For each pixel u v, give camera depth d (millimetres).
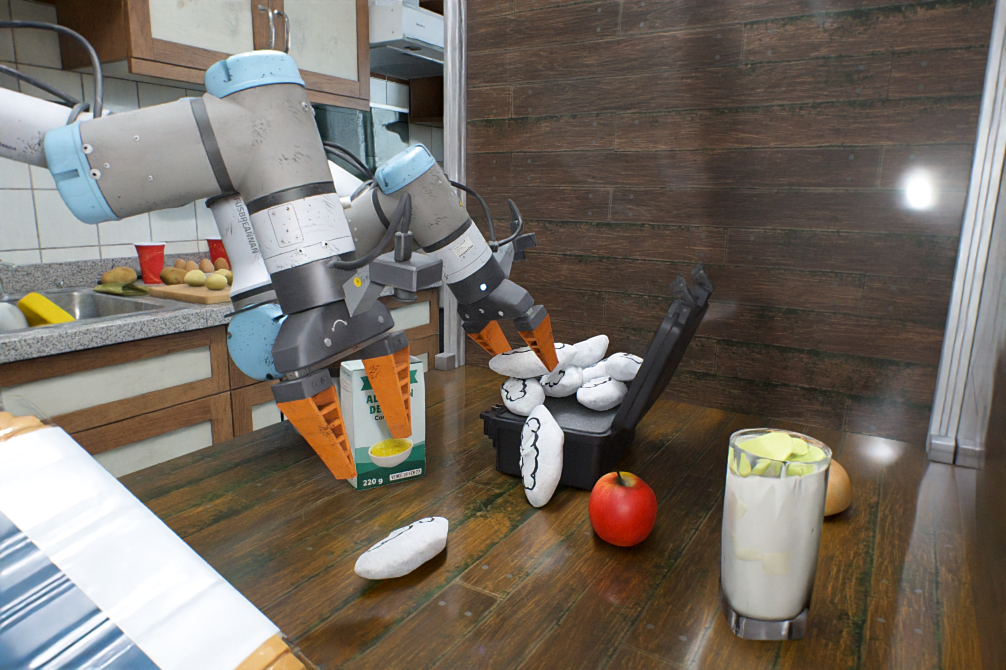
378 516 669
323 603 525
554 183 1108
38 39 1617
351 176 822
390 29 2079
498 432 762
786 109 905
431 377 1181
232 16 1711
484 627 499
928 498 728
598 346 842
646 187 1027
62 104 510
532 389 760
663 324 650
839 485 669
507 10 1097
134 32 1500
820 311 927
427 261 432
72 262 1732
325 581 555
